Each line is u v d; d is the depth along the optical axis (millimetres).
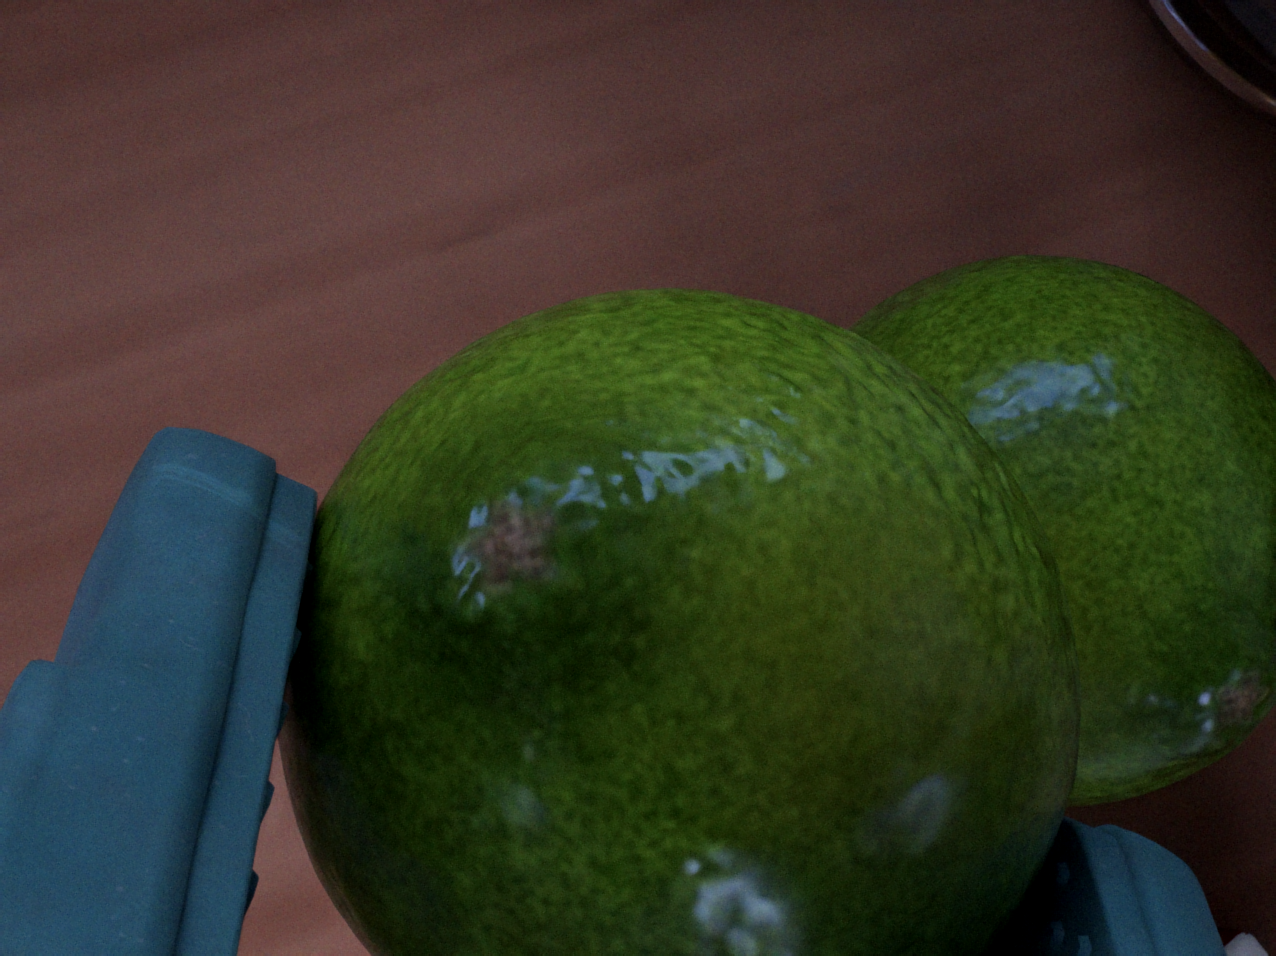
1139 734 241
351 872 165
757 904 156
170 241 286
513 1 295
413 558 156
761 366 164
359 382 287
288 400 286
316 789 166
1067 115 302
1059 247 300
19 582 279
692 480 155
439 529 155
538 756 153
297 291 287
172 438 169
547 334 168
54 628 279
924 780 158
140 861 128
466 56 293
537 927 157
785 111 298
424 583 155
